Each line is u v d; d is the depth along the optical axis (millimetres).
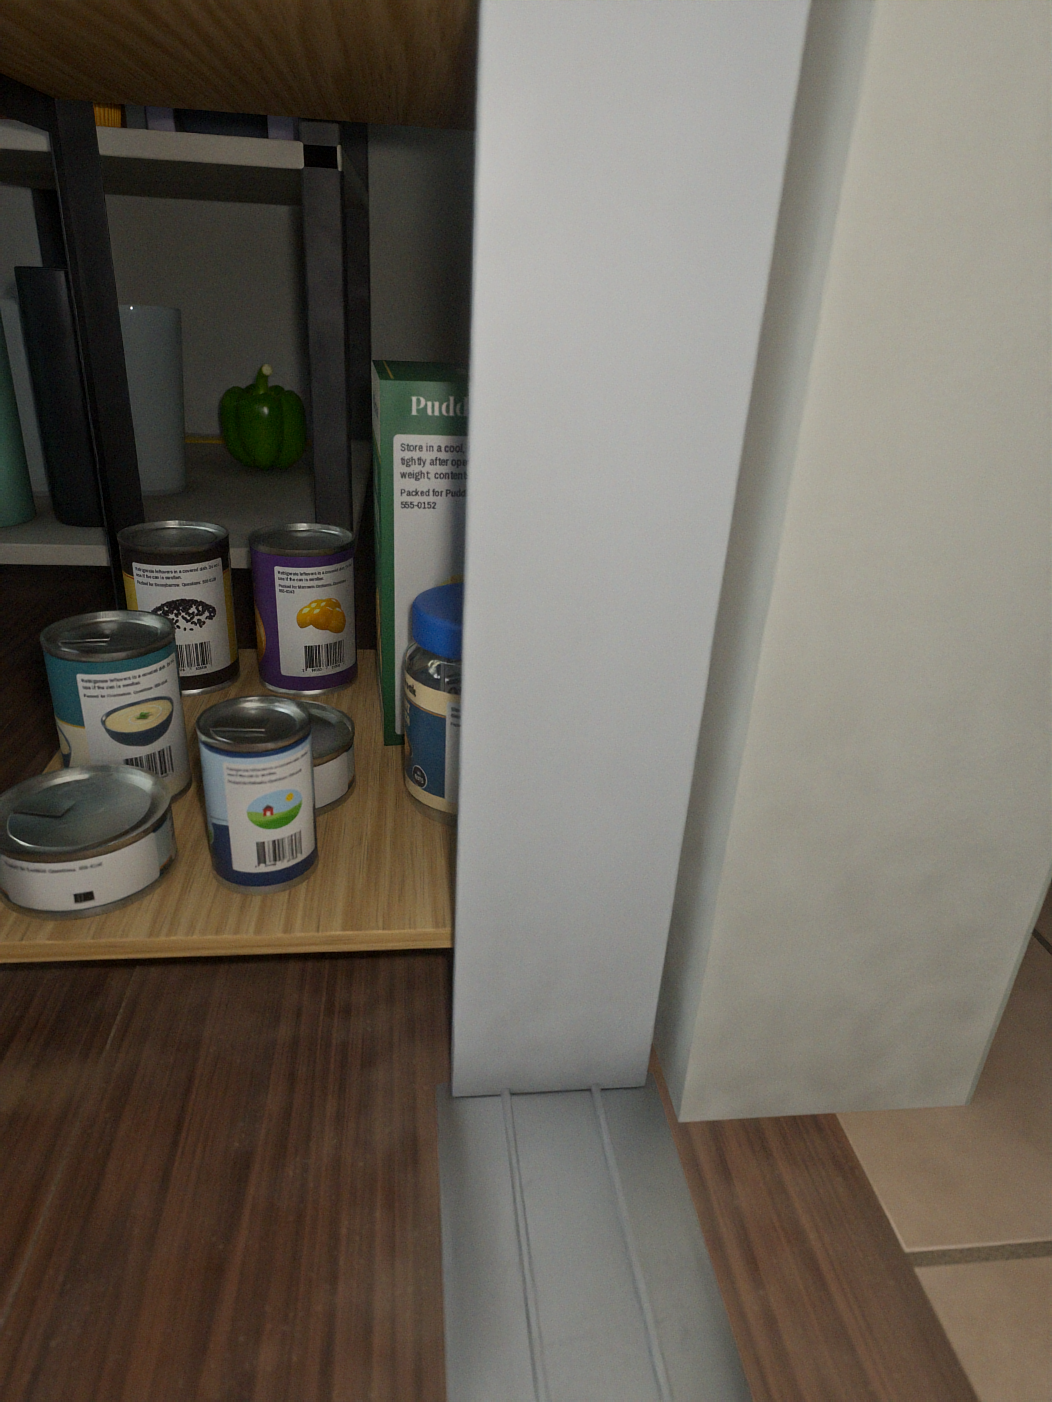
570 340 301
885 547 325
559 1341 345
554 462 317
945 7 257
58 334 742
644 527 331
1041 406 310
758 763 359
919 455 312
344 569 663
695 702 364
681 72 272
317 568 646
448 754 512
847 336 293
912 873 391
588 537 330
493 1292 360
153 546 626
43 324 739
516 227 285
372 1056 468
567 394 308
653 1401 328
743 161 284
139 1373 331
